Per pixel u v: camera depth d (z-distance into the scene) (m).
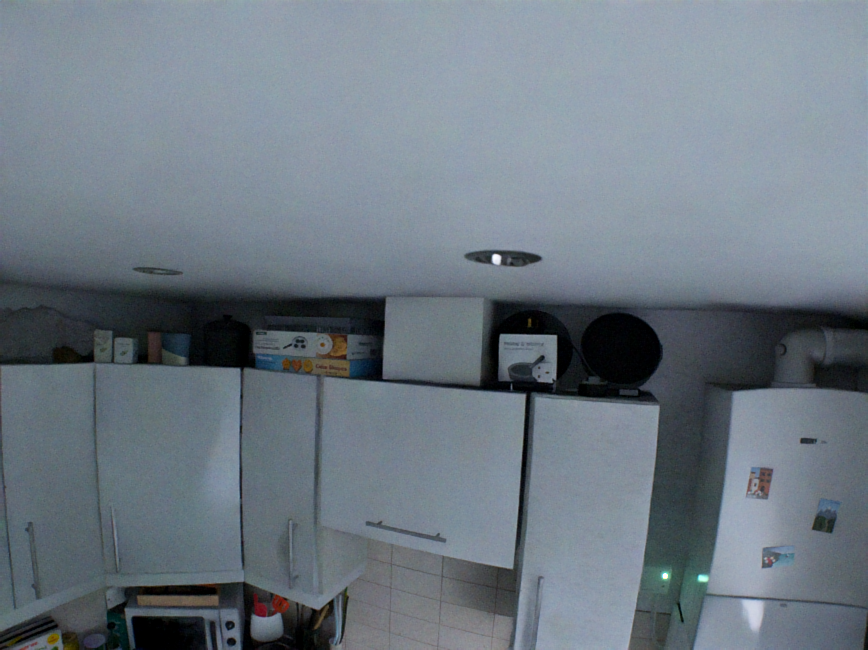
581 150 0.252
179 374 1.376
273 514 1.396
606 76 0.173
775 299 0.855
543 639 1.066
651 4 0.124
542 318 1.259
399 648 1.568
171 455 1.364
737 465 0.917
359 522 1.276
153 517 1.335
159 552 1.338
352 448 1.289
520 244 0.527
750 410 0.912
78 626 1.400
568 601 1.048
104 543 1.266
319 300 1.625
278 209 0.412
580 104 0.199
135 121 0.220
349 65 0.177
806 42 0.124
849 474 0.813
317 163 0.294
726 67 0.150
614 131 0.223
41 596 1.053
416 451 1.215
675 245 0.470
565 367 1.278
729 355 1.209
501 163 0.283
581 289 0.931
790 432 0.874
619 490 1.017
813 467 0.848
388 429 1.247
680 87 0.172
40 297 1.342
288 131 0.244
